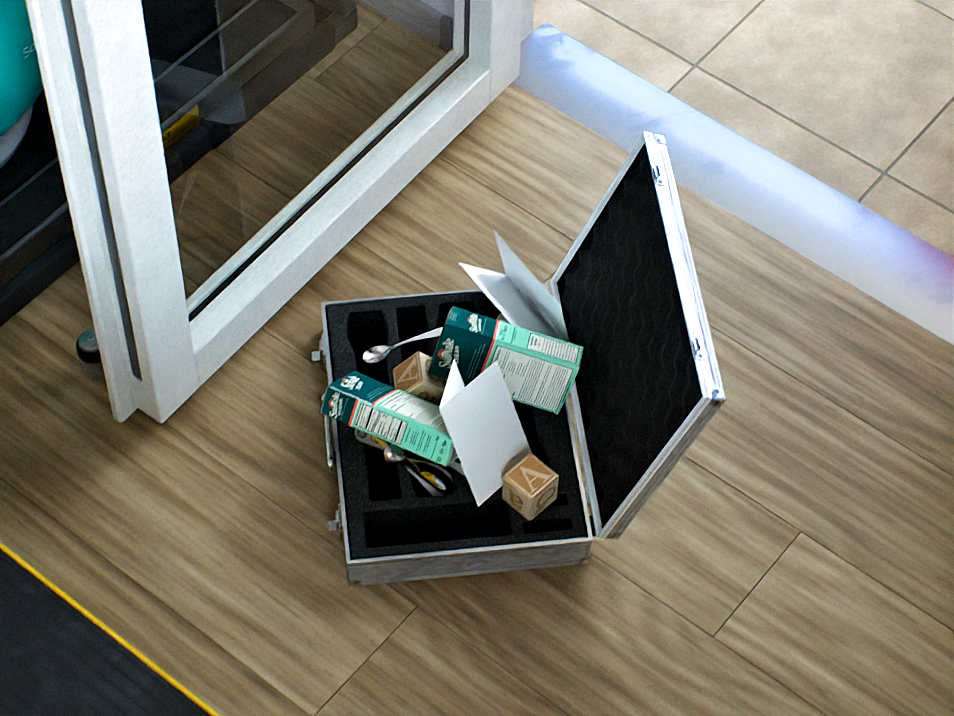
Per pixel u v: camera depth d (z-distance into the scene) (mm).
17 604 1842
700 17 3186
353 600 2576
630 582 2599
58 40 2175
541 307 2741
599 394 2645
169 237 2460
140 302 2483
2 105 2647
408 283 2871
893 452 2721
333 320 2761
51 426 2720
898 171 3009
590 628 2560
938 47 3158
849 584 2603
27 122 2889
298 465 2692
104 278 2490
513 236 2924
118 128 2254
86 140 2289
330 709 2488
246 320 2732
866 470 2704
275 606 2569
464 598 2581
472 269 2745
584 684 2514
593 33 3162
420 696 2501
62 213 2827
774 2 3208
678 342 2465
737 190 2974
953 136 3051
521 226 2935
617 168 3002
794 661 2538
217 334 2685
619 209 2648
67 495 2658
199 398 2751
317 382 2770
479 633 2553
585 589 2592
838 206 2961
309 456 2700
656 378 2498
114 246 2420
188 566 2600
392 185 2892
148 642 2537
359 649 2536
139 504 2652
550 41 3142
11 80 2627
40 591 1851
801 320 2846
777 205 2959
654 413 2480
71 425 2722
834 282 2886
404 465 2605
